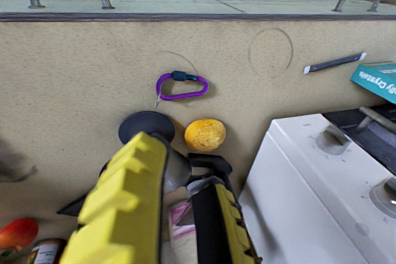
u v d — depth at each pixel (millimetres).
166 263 513
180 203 491
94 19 177
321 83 317
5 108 215
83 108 239
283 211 330
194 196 109
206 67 242
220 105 294
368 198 217
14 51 179
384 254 176
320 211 245
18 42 175
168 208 501
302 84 307
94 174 336
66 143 272
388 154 274
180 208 481
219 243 82
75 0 316
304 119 332
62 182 329
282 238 346
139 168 65
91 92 227
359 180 236
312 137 295
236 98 292
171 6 309
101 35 188
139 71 223
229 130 343
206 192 104
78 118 247
